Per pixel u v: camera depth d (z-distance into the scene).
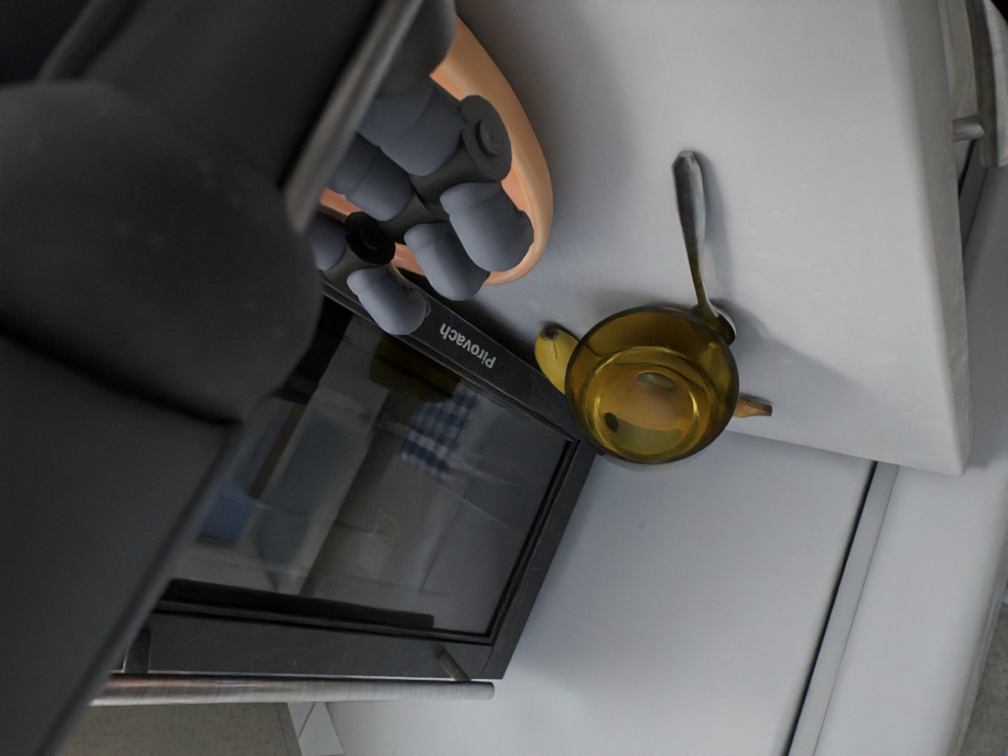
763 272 0.159
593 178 0.151
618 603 0.375
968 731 0.554
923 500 0.268
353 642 0.291
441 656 0.336
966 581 0.243
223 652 0.243
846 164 0.109
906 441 0.237
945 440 0.217
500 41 0.117
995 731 0.537
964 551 0.248
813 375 0.213
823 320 0.170
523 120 0.115
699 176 0.126
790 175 0.118
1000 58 0.146
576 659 0.380
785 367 0.218
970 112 0.306
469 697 0.301
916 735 0.232
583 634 0.385
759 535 0.321
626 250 0.183
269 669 0.260
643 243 0.174
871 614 0.264
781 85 0.098
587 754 0.342
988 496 0.250
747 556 0.321
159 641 0.224
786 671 0.279
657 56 0.104
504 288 0.279
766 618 0.298
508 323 0.342
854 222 0.123
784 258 0.148
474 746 0.414
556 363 0.299
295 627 0.266
